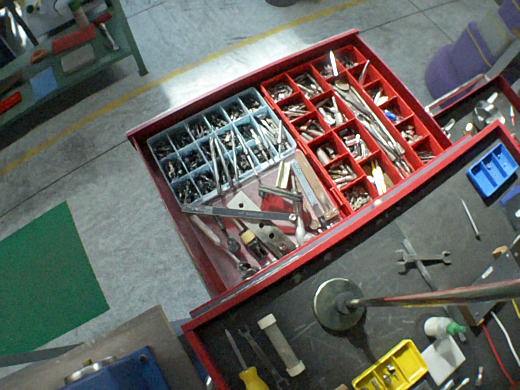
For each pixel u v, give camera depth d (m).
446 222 0.474
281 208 0.624
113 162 1.624
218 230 0.610
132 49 1.598
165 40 1.906
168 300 1.400
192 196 0.614
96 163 1.623
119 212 1.535
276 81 0.696
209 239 0.604
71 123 1.709
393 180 0.633
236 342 0.420
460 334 0.408
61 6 1.803
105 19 1.689
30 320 1.342
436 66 1.679
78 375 0.434
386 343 0.416
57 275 1.421
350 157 0.624
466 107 0.852
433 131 0.646
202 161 0.635
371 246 0.463
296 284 0.446
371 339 0.419
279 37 1.907
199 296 1.407
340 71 0.711
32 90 1.531
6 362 0.776
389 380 0.388
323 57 0.705
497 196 0.489
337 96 0.666
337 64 0.706
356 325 0.426
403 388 0.383
